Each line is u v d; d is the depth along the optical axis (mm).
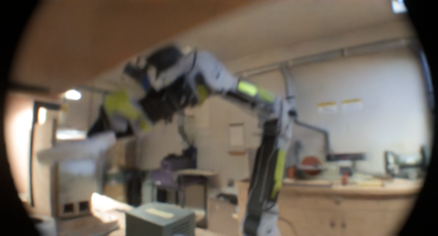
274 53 2474
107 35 181
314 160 1799
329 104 2041
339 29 1984
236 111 2678
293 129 2227
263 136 516
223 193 2575
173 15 158
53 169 592
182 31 182
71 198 711
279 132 465
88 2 132
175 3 143
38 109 822
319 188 1433
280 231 1558
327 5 1617
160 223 533
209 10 153
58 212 666
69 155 239
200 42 2287
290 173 1791
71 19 149
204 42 2290
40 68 240
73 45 192
